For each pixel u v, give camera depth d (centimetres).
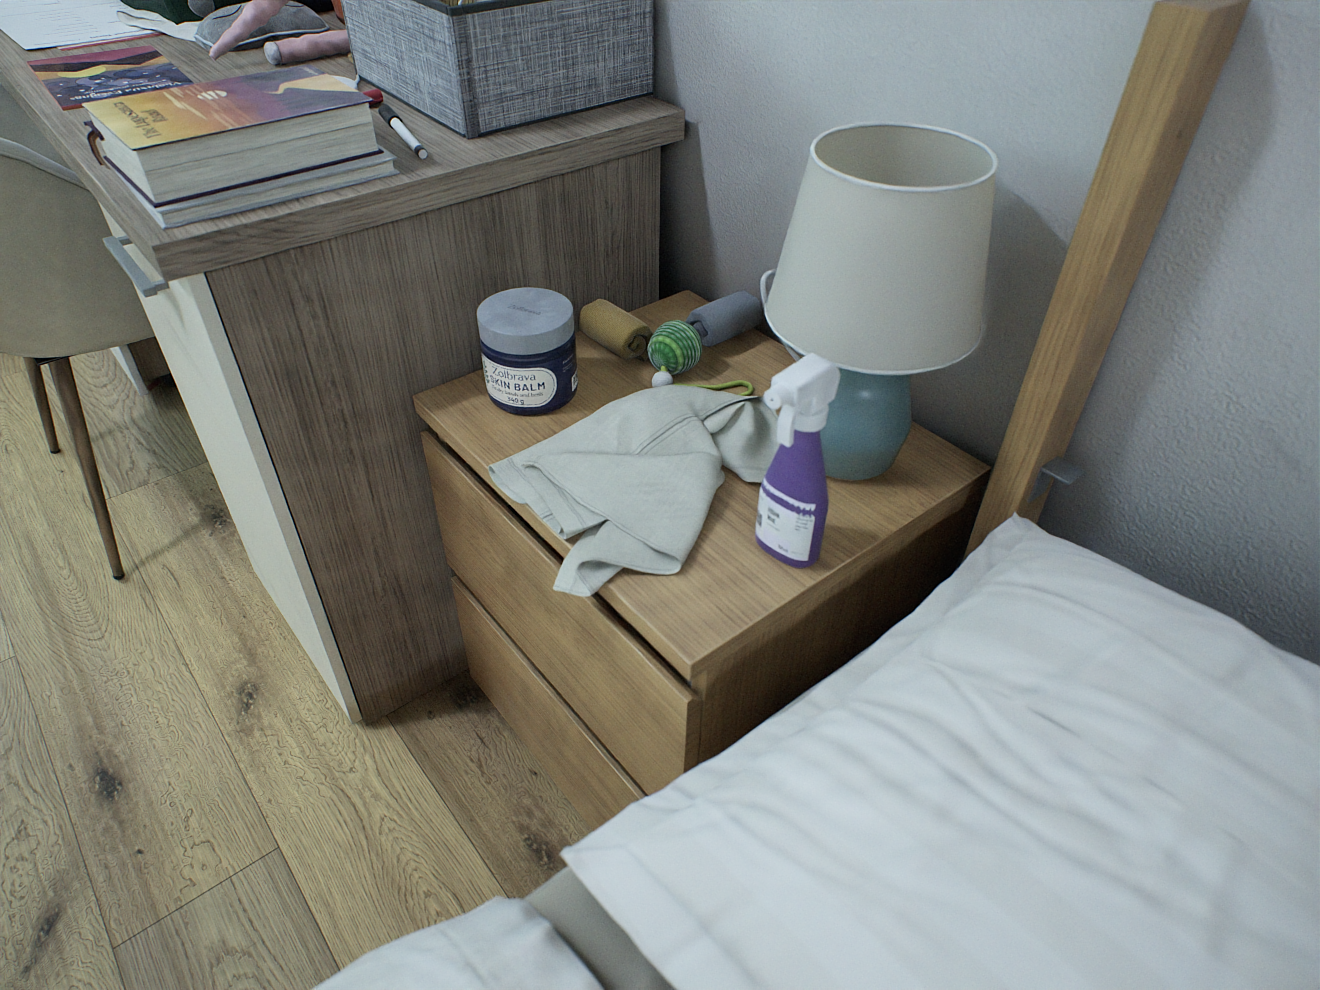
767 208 104.5
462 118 96.9
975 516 98.7
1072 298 71.8
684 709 76.7
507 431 95.8
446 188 92.0
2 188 112.1
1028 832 50.2
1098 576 67.0
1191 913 46.2
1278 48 60.7
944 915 48.0
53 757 127.5
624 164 107.2
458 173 91.9
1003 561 73.7
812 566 80.8
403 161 92.9
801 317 76.4
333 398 98.6
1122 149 64.3
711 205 112.2
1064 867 48.5
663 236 122.7
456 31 91.0
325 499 105.0
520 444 94.1
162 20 129.6
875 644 72.1
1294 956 44.4
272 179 84.3
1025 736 54.9
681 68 106.4
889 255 70.0
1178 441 77.0
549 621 95.3
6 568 155.4
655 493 84.7
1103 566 68.8
